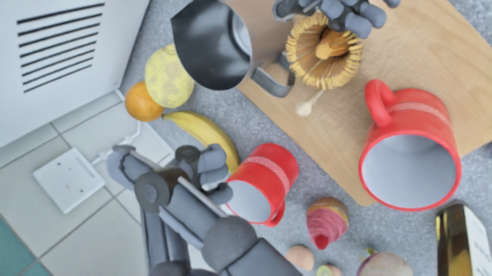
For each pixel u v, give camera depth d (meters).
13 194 0.350
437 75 0.230
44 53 0.281
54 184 0.385
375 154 0.263
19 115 0.323
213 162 0.124
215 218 0.082
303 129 0.339
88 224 0.395
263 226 0.524
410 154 0.277
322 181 0.394
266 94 0.340
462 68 0.215
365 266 0.336
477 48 0.201
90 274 0.362
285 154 0.386
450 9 0.198
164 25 0.390
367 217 0.385
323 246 0.352
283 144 0.395
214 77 0.266
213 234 0.077
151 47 0.427
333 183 0.385
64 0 0.246
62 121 0.447
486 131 0.229
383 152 0.277
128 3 0.331
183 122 0.426
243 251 0.075
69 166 0.411
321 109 0.312
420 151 0.271
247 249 0.076
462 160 0.274
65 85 0.361
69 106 0.411
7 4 0.199
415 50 0.230
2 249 0.311
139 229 0.438
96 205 0.416
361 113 0.289
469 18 0.209
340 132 0.315
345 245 0.438
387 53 0.244
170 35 0.394
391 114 0.215
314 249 0.484
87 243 0.381
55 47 0.288
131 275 0.394
